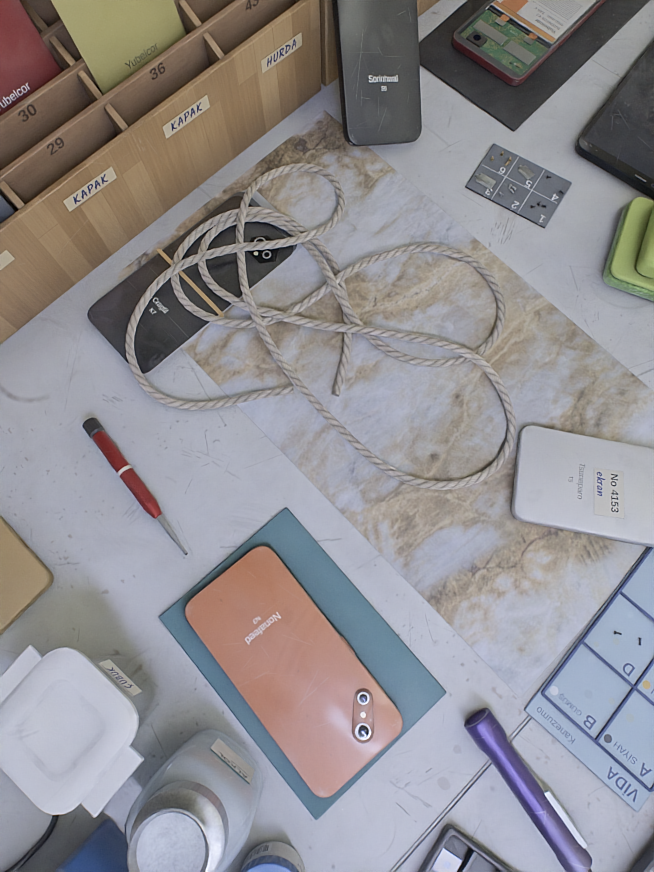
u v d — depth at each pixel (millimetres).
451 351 443
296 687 373
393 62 456
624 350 443
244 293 439
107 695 303
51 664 307
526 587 399
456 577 401
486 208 476
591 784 368
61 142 383
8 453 426
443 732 376
